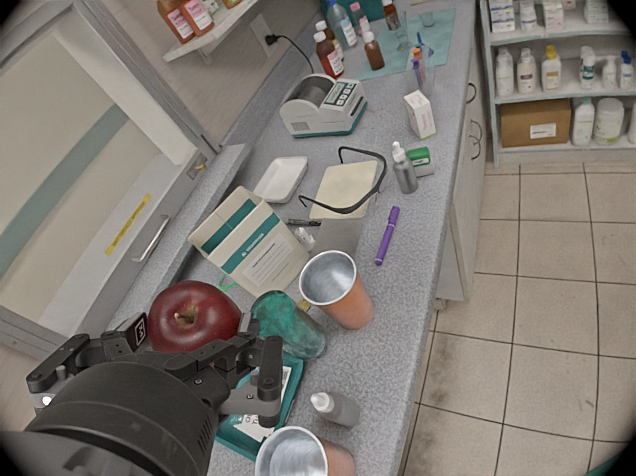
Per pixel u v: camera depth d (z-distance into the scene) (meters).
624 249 1.181
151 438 0.104
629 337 1.009
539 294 1.247
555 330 1.147
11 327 0.506
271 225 0.562
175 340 0.231
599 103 1.267
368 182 0.720
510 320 1.242
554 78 1.212
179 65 0.814
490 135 1.840
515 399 1.079
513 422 1.041
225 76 0.949
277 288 0.632
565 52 1.323
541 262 1.314
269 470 0.364
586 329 1.097
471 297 1.365
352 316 0.493
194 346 0.232
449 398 1.178
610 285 1.138
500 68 1.273
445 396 1.188
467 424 1.101
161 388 0.127
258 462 0.357
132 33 0.697
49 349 0.561
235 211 0.599
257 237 0.552
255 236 0.549
